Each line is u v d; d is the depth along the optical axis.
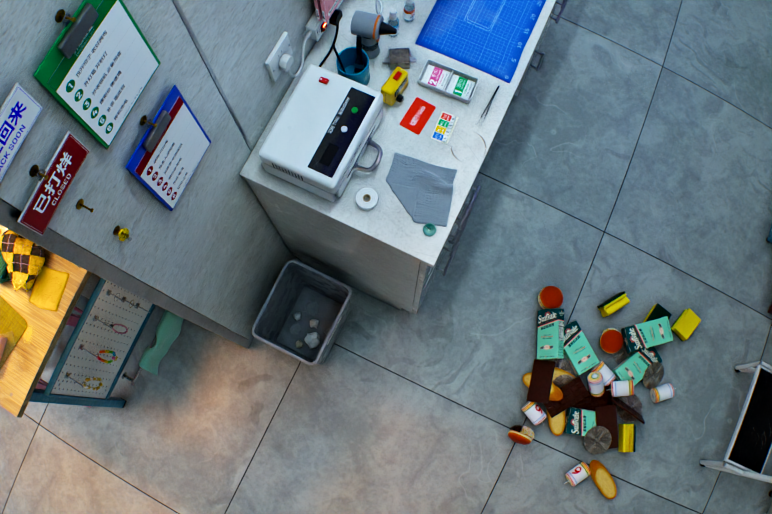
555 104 2.523
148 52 0.937
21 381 1.592
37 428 2.312
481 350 2.325
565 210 2.427
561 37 2.590
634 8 2.617
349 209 1.514
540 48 2.580
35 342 1.613
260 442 2.281
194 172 1.316
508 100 1.561
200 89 1.178
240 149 1.490
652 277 2.359
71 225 0.971
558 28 2.600
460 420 2.274
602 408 2.194
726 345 2.289
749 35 2.582
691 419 2.236
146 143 1.044
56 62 0.748
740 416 2.032
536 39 1.597
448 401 2.290
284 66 1.439
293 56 1.529
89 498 2.249
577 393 2.234
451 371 2.313
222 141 1.377
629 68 2.551
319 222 1.648
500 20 1.610
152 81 1.011
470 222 2.429
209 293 1.719
